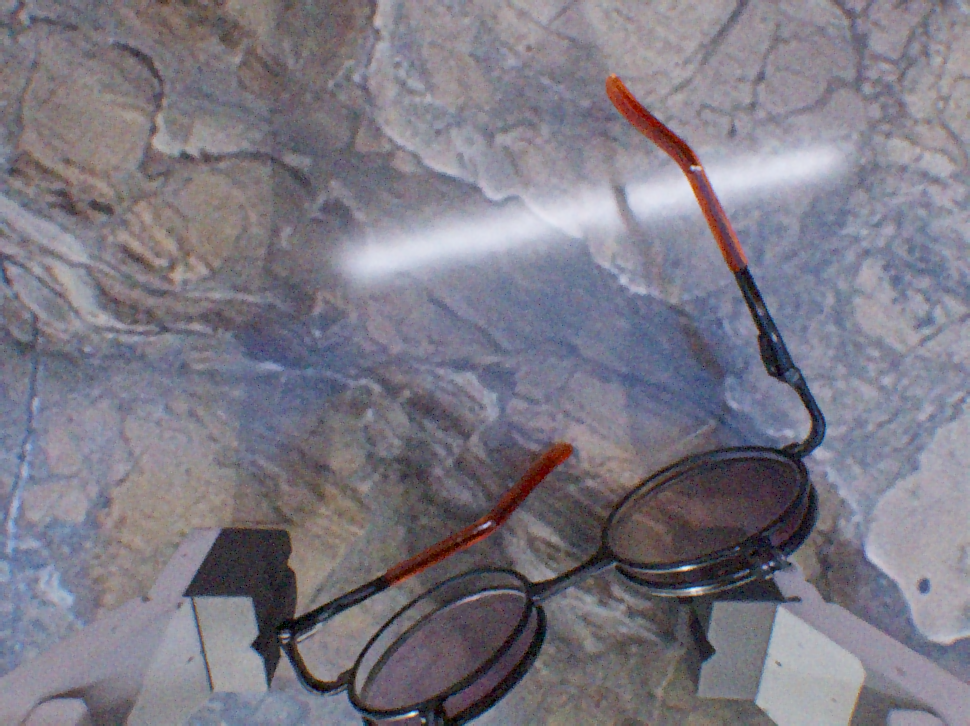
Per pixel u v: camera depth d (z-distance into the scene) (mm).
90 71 108
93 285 110
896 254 108
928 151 107
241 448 111
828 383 110
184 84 108
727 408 110
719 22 107
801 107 107
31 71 108
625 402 110
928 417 110
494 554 112
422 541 112
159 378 111
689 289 109
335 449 111
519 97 108
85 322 110
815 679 82
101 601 113
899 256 108
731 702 112
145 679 83
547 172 108
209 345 110
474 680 82
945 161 108
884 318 109
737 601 85
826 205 108
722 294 109
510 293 109
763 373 110
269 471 111
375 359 110
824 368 109
